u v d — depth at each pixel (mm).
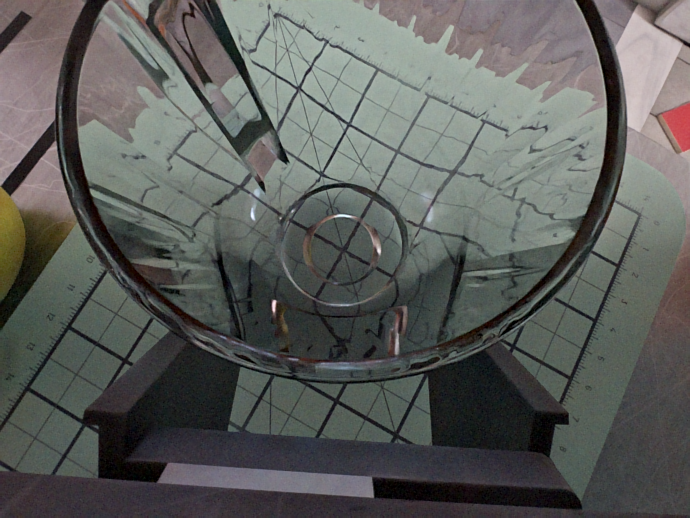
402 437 172
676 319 189
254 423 170
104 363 171
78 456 164
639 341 184
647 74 1244
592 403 178
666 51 1262
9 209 153
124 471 51
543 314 184
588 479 172
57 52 198
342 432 171
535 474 55
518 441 63
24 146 189
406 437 172
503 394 70
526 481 53
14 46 198
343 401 173
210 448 54
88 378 170
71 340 172
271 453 54
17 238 154
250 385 172
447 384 101
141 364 62
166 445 54
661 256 191
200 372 79
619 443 178
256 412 171
